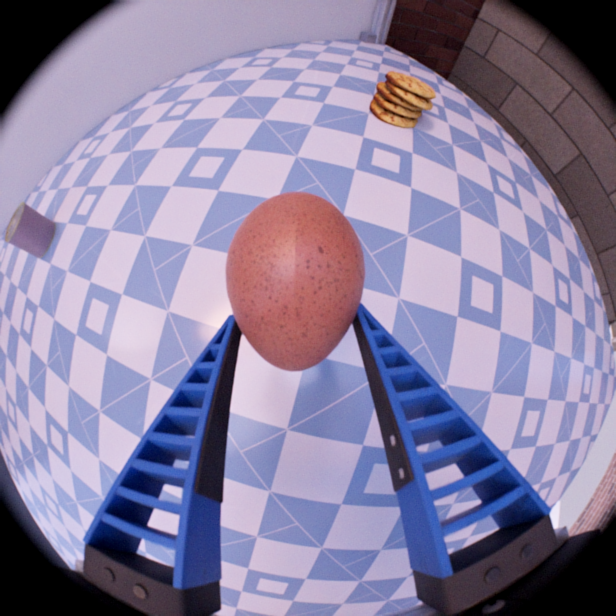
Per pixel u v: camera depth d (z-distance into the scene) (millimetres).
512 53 278
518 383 221
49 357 193
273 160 258
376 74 327
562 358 230
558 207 295
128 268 224
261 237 74
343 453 201
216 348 91
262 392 209
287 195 81
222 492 57
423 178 266
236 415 204
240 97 288
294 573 163
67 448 169
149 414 196
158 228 235
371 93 305
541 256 260
